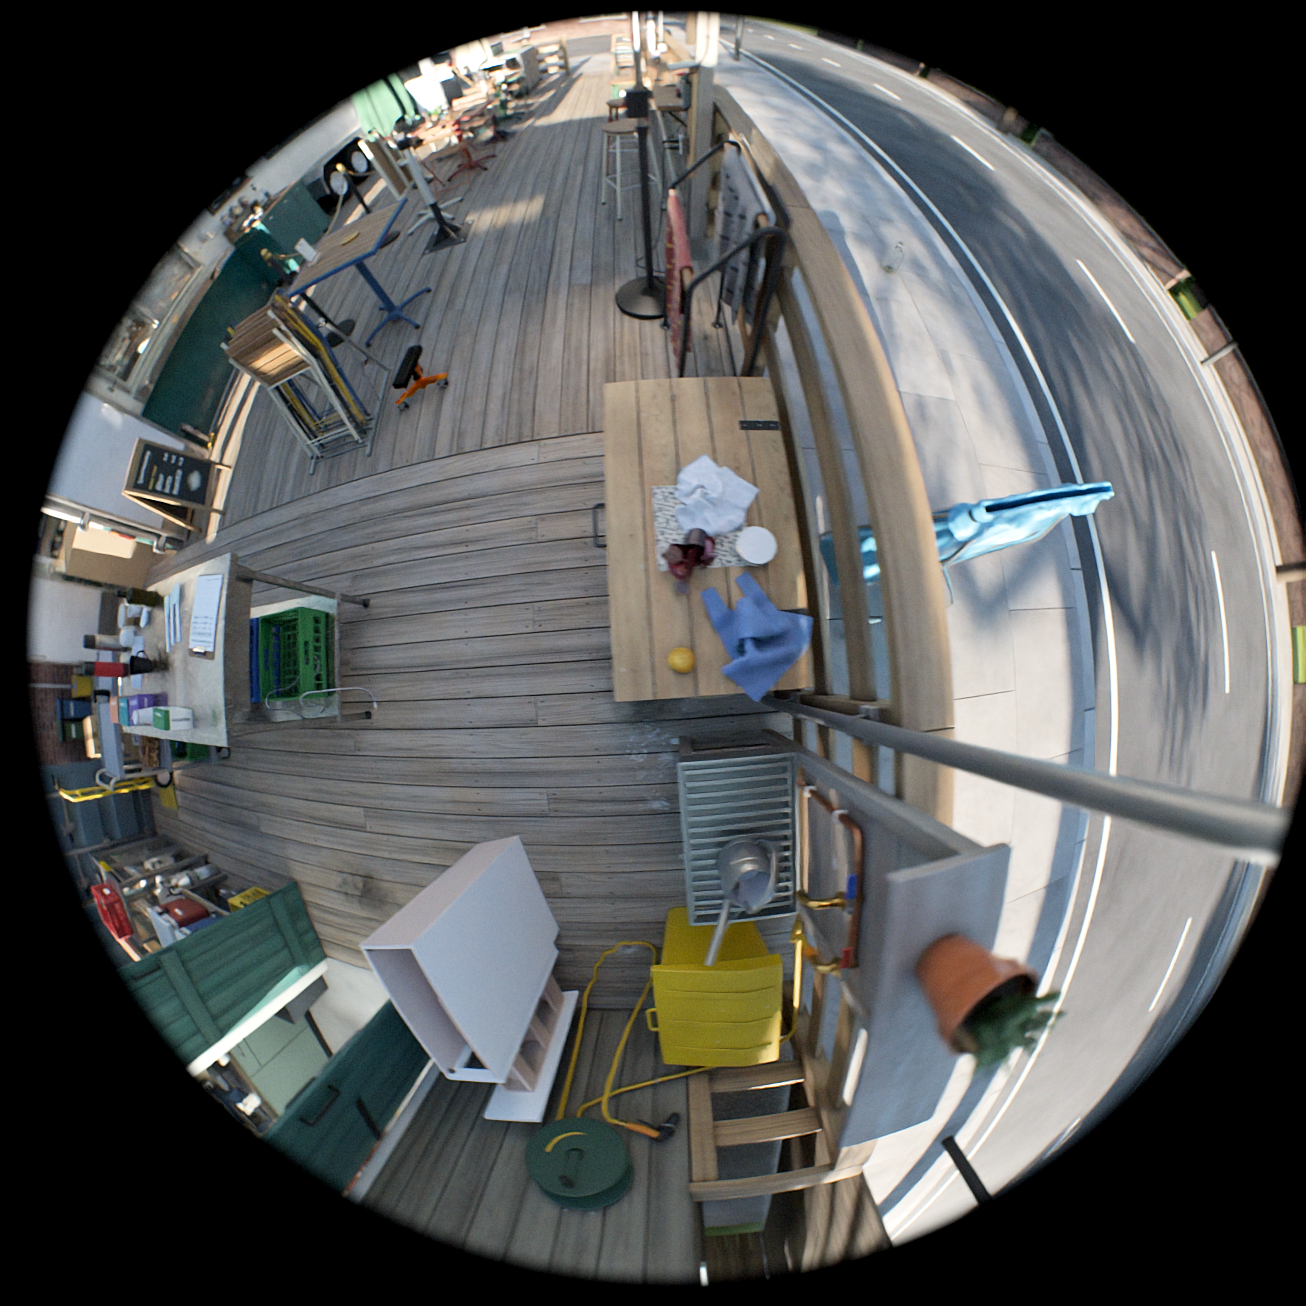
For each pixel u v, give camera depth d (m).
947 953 0.329
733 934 1.381
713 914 1.198
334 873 1.651
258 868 1.640
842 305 0.734
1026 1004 0.213
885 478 0.701
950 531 0.870
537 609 1.744
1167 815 0.154
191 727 0.847
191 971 0.674
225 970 0.875
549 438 1.810
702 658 1.130
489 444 1.802
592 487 1.782
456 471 1.793
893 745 0.634
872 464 0.703
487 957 1.070
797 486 1.273
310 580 1.774
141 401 1.024
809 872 1.114
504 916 1.286
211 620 0.874
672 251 1.064
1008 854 0.369
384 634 1.739
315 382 1.652
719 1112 1.540
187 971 0.651
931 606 0.684
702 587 1.143
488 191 2.004
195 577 0.890
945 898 0.367
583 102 2.215
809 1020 1.315
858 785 0.789
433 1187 0.422
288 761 1.693
